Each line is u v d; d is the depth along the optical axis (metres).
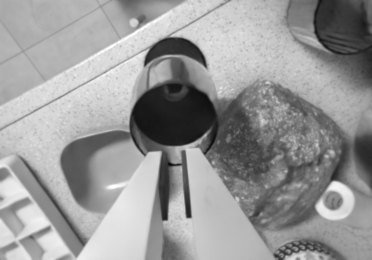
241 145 0.375
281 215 0.393
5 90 1.265
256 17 0.402
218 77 0.423
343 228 0.496
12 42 1.213
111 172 0.454
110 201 0.443
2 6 1.177
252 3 0.397
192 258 0.507
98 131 0.398
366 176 0.435
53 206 0.466
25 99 0.427
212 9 0.399
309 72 0.424
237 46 0.412
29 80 1.255
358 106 0.439
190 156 0.131
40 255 0.483
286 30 0.408
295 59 0.419
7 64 1.236
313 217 0.489
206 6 0.397
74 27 1.201
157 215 0.100
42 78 1.254
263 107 0.373
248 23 0.404
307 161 0.368
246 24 0.404
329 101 0.436
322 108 0.439
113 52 0.411
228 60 0.417
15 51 1.223
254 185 0.374
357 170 0.458
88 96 0.427
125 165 0.451
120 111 0.434
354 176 0.470
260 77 0.424
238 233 0.074
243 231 0.074
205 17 0.401
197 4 0.396
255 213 0.405
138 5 1.182
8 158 0.436
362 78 0.428
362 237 0.501
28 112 0.432
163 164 0.128
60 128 0.439
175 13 0.398
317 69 0.423
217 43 0.410
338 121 0.445
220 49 0.412
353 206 0.401
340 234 0.499
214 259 0.065
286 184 0.383
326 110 0.440
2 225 0.476
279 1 0.397
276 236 0.498
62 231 0.461
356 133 0.445
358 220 0.421
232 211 0.084
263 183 0.370
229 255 0.066
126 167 0.452
